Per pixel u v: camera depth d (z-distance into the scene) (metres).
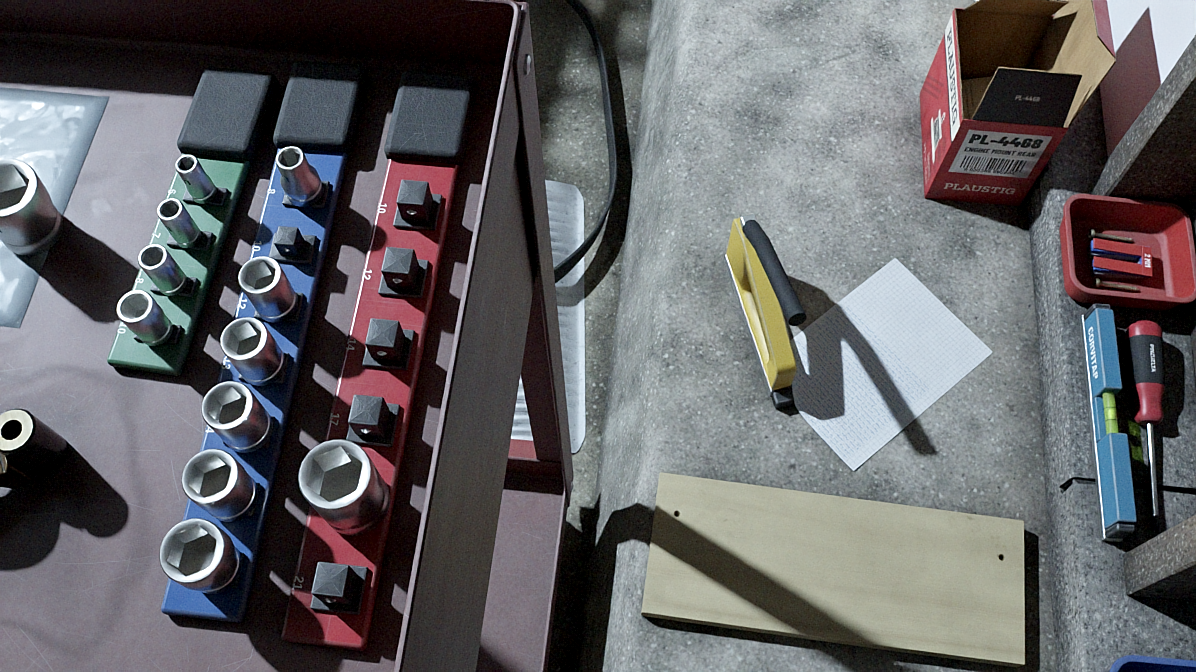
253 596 0.432
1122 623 0.955
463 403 0.445
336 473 0.425
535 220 0.610
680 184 1.243
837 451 1.106
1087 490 1.007
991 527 1.053
